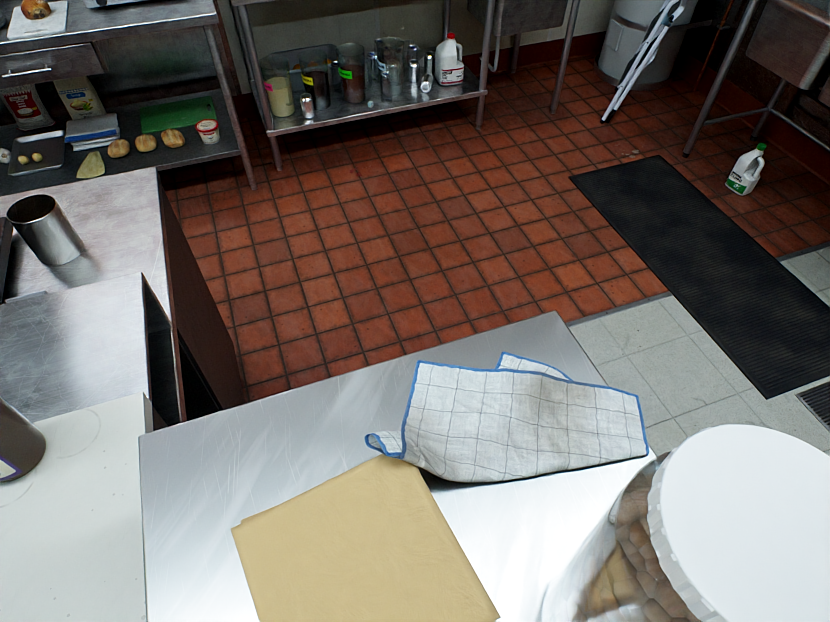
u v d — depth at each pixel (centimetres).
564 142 317.1
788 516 25.0
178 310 124.7
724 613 22.4
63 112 294.5
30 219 123.1
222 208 277.8
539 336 65.8
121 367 87.5
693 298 238.7
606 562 30.6
